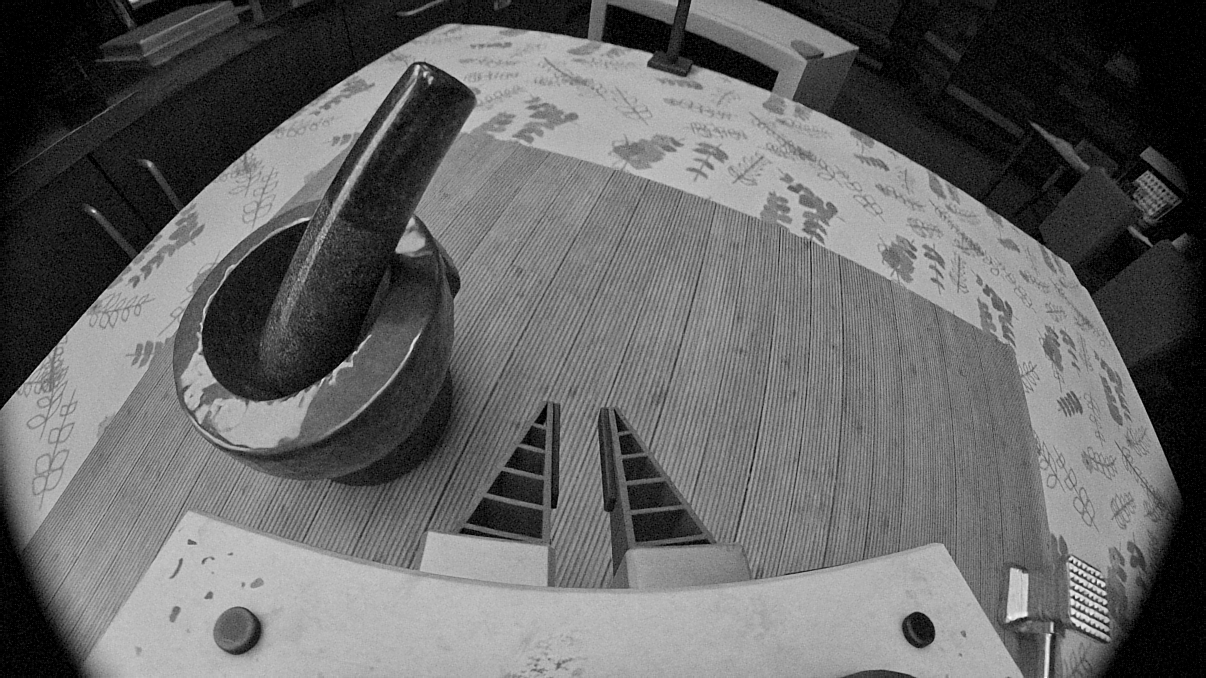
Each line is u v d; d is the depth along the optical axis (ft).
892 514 0.727
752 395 0.860
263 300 0.586
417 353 0.474
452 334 0.582
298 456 0.390
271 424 0.394
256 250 0.538
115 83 0.992
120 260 1.130
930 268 1.213
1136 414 0.982
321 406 0.416
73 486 0.512
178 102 1.143
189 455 0.623
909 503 0.741
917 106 10.660
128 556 0.480
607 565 0.655
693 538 0.260
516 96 1.450
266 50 1.450
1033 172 9.308
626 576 0.231
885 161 1.618
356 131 1.274
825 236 1.193
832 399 0.872
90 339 0.711
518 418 0.785
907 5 9.854
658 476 0.321
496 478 0.290
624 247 1.044
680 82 1.682
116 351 0.711
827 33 2.440
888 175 1.539
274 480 0.642
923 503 0.742
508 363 0.844
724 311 0.971
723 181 1.266
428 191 1.099
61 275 0.891
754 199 1.237
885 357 0.957
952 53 8.608
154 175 1.097
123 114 0.914
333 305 0.471
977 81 8.366
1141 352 2.820
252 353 0.556
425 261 0.545
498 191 1.117
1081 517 0.721
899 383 0.917
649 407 0.824
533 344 0.873
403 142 0.387
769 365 0.904
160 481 0.577
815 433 0.823
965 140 9.952
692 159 1.313
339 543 0.608
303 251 0.438
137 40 1.168
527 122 1.342
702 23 1.992
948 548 0.680
